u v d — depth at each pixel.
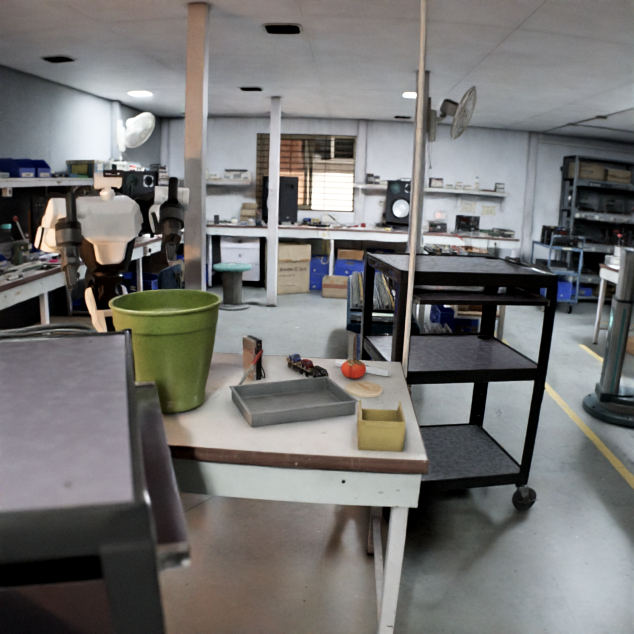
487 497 2.542
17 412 0.697
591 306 7.289
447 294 2.140
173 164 7.918
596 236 7.789
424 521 2.350
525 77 4.095
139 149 6.997
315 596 1.874
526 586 1.914
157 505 0.673
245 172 7.648
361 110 6.732
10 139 4.103
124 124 6.422
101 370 0.877
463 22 2.862
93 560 0.553
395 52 3.691
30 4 2.516
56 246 1.882
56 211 1.704
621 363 3.425
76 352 0.963
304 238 8.085
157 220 2.116
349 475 1.290
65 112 4.957
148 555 0.513
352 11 2.817
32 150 4.460
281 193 7.296
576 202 7.200
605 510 2.401
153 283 5.467
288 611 1.795
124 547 0.503
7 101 3.984
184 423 1.409
